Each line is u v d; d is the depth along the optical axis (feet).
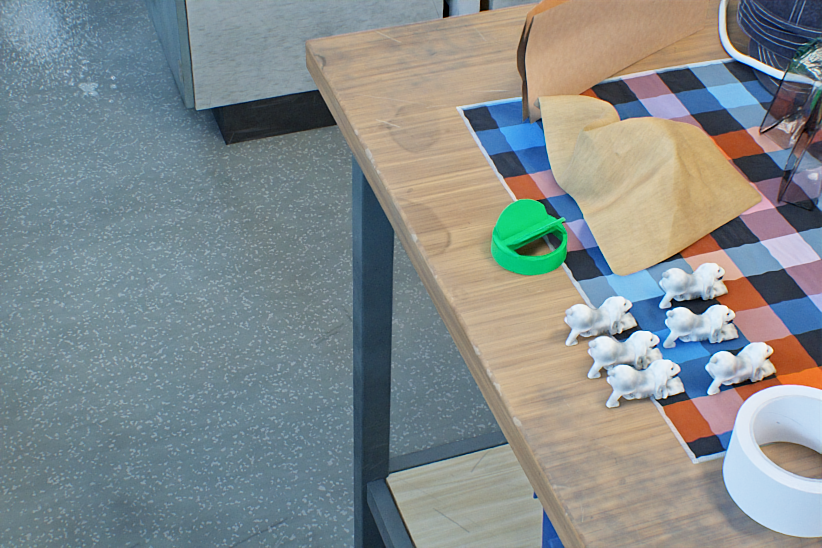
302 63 8.762
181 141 9.012
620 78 4.500
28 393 7.199
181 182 8.662
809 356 3.486
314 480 6.768
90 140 9.003
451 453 6.059
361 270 5.105
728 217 3.904
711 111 4.357
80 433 6.985
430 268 3.744
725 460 3.166
